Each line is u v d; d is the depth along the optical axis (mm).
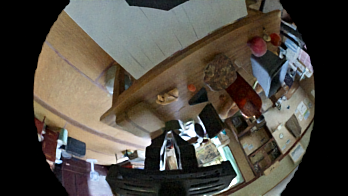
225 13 230
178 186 86
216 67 307
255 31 269
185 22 233
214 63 301
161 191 84
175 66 298
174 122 492
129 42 228
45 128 914
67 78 738
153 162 113
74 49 606
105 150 2098
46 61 483
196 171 102
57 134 1093
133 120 352
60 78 689
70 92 854
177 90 352
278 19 231
